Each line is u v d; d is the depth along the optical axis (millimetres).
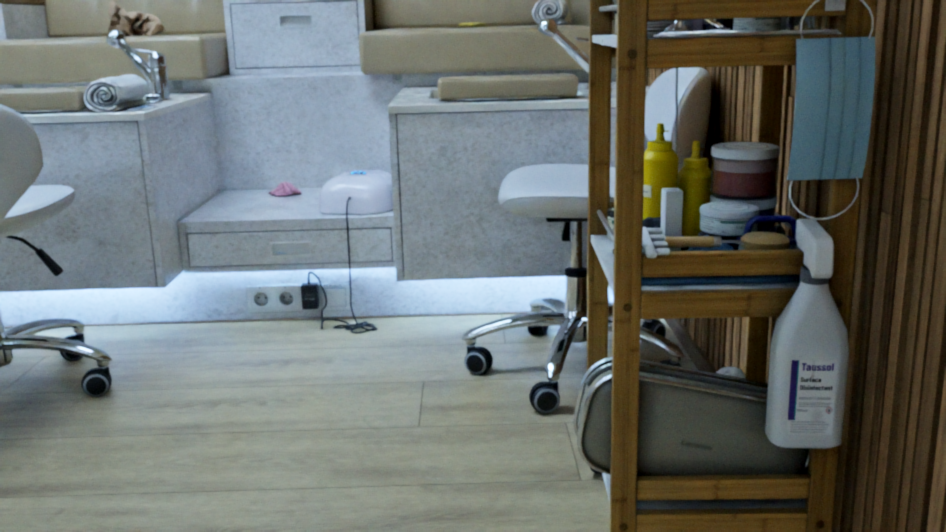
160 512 1603
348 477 1709
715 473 1326
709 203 1409
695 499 1308
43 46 2808
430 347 2379
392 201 2607
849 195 1188
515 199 1940
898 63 1158
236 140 2954
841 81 1132
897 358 1180
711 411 1301
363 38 2817
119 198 2342
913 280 1139
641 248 1213
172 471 1750
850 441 1353
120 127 2295
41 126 2291
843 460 1365
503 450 1800
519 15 3374
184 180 2598
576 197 1902
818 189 1437
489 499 1617
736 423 1304
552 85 2312
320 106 2929
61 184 2330
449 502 1611
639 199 1195
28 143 1815
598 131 1523
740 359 1869
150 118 2333
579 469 1716
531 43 2826
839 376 1194
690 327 2287
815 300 1178
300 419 1965
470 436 1864
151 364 2311
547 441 1833
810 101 1137
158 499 1647
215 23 3365
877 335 1240
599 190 1549
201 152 2774
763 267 1217
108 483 1710
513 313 2628
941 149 1059
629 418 1276
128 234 2366
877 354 1244
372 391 2105
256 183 2991
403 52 2828
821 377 1195
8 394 2143
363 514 1579
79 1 3345
